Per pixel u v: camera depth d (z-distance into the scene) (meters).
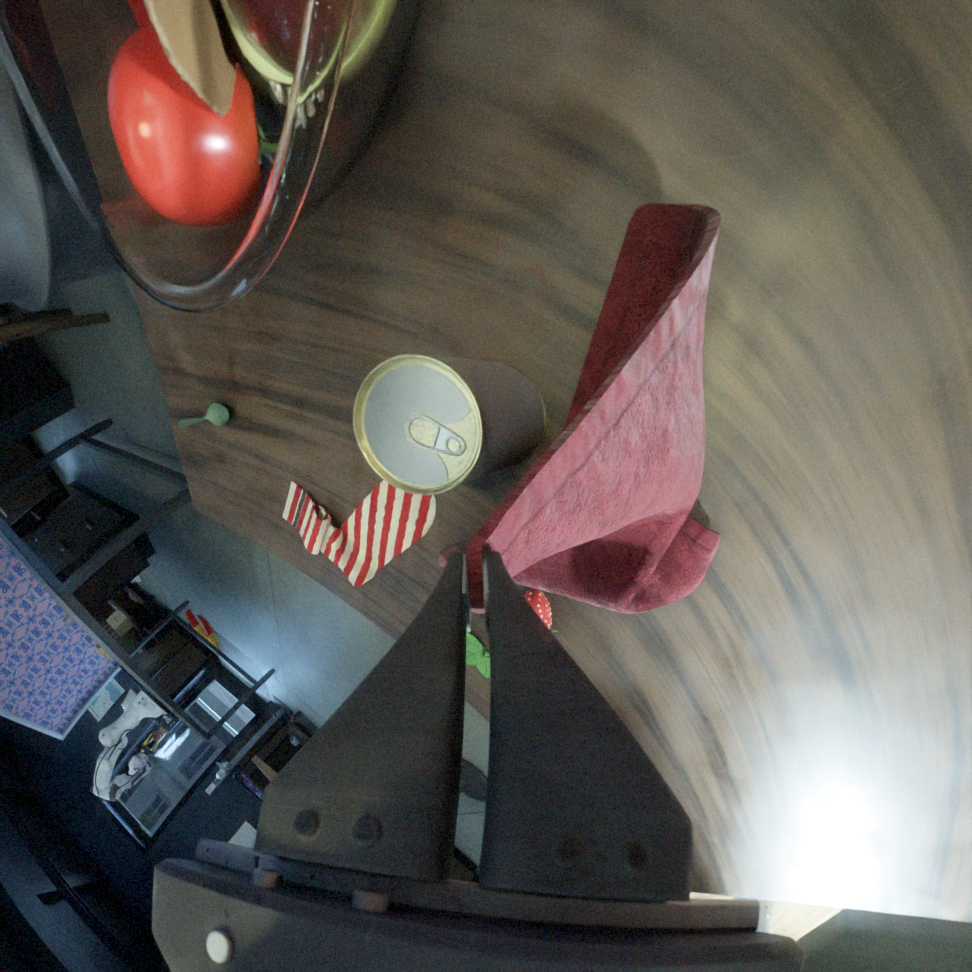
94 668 2.031
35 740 2.852
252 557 1.286
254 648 2.414
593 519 0.068
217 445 0.214
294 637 1.798
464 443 0.085
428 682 0.054
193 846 3.232
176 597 2.549
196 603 2.350
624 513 0.069
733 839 0.210
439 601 0.061
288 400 0.141
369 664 1.533
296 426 0.167
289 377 0.118
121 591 3.216
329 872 0.060
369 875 0.057
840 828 0.096
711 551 0.083
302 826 0.052
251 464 0.230
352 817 0.051
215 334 0.085
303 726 3.501
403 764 0.050
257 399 0.145
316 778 0.054
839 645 0.055
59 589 0.590
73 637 1.617
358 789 0.051
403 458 0.107
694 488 0.059
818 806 0.108
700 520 0.079
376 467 0.118
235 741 3.405
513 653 0.051
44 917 1.613
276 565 1.246
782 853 0.159
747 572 0.077
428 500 0.190
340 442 0.171
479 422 0.071
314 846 0.052
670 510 0.081
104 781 1.478
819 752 0.093
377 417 0.089
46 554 1.214
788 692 0.096
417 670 0.056
